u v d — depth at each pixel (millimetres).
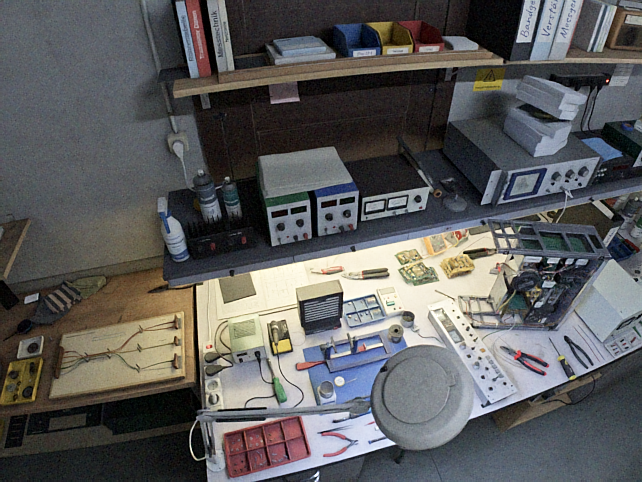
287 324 1505
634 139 1379
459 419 638
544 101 1194
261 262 1181
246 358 1362
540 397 1578
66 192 1383
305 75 1048
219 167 1463
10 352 1394
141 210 1534
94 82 1148
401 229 1243
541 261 1345
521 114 1285
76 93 1154
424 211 1309
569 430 1833
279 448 1149
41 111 1155
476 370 1252
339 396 1277
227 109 1322
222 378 1336
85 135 1258
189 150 1411
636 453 1686
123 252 1657
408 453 1822
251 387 1310
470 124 1454
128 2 1020
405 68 1104
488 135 1388
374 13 1221
